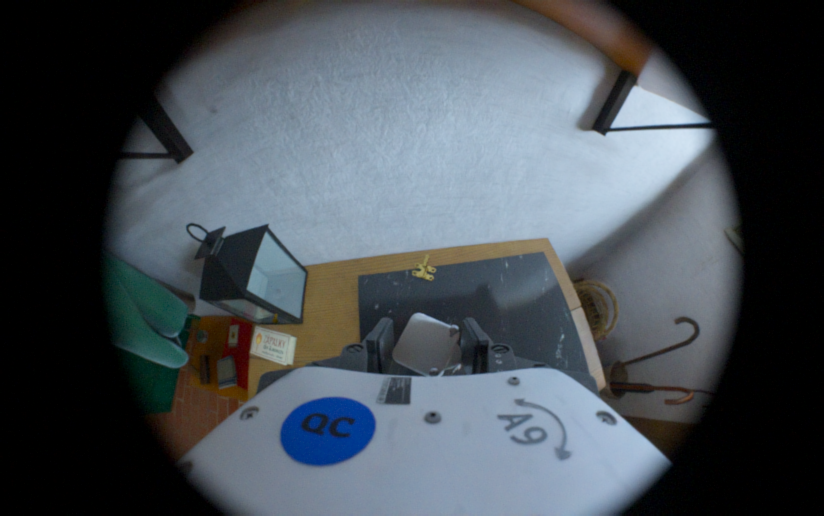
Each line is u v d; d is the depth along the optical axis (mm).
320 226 304
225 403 648
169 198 124
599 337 478
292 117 136
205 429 472
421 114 173
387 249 406
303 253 358
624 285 628
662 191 304
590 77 106
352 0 52
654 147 171
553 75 118
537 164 250
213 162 130
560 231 457
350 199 269
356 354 72
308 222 288
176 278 288
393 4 61
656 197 335
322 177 221
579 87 122
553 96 143
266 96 103
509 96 153
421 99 156
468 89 147
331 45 84
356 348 79
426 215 334
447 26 83
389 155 218
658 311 414
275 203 231
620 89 96
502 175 270
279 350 262
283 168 188
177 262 240
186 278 305
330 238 338
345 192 255
